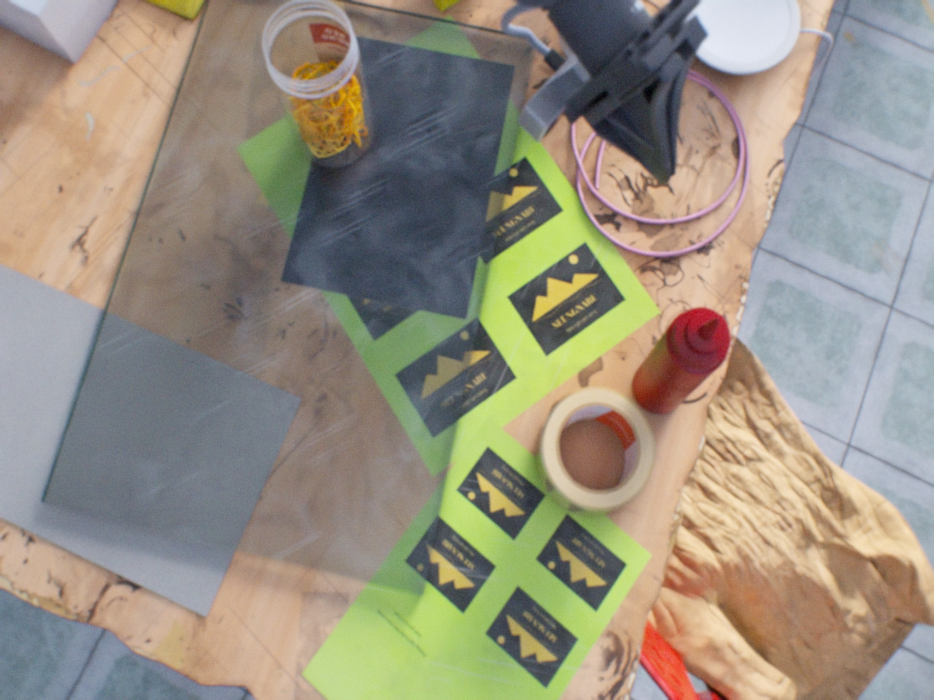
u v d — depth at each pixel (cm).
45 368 81.7
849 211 168.3
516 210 86.3
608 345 82.4
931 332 161.5
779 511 114.2
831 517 114.9
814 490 116.6
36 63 91.0
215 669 74.5
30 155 88.1
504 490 78.6
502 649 74.9
